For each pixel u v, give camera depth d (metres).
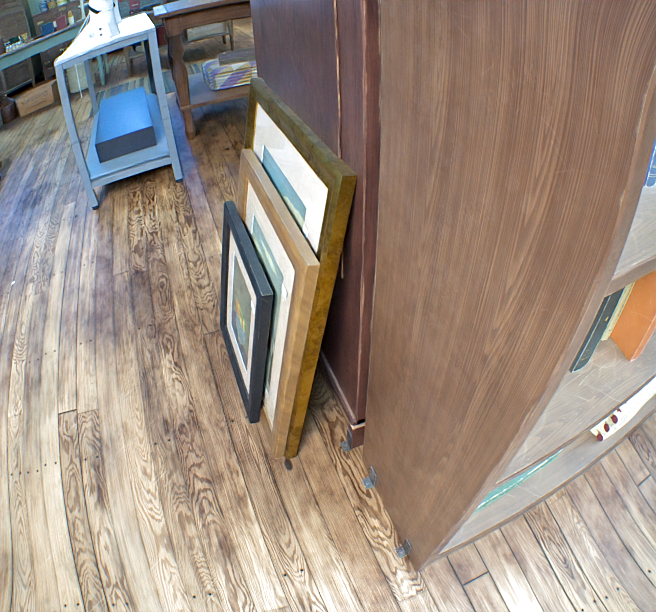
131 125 1.883
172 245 1.602
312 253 0.679
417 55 0.346
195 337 1.282
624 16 0.144
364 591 0.767
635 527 0.743
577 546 0.751
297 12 0.566
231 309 1.163
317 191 0.667
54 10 4.002
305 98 0.659
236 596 0.766
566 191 0.241
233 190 1.846
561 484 0.798
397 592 0.757
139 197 1.874
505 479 0.486
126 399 1.134
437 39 0.309
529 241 0.293
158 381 1.175
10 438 1.027
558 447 0.505
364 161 0.536
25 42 2.992
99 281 1.487
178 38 1.860
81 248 1.639
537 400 0.326
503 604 0.692
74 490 0.933
